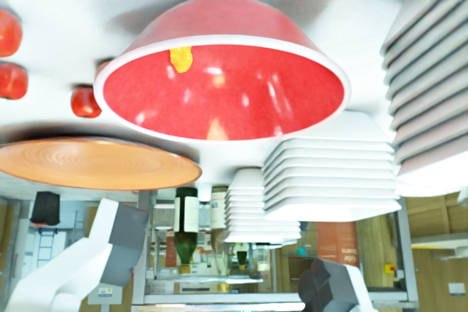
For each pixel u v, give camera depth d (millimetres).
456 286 7212
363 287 128
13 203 6597
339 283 125
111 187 712
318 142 377
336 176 368
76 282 95
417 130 188
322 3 246
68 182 679
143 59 245
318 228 1120
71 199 6637
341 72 195
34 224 5742
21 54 305
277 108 285
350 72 333
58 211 6086
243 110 297
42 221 5734
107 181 696
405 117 198
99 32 276
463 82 160
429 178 212
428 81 182
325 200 361
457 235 2801
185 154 578
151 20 263
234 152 568
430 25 184
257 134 300
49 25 268
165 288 6513
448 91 169
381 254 3596
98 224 105
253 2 204
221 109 298
